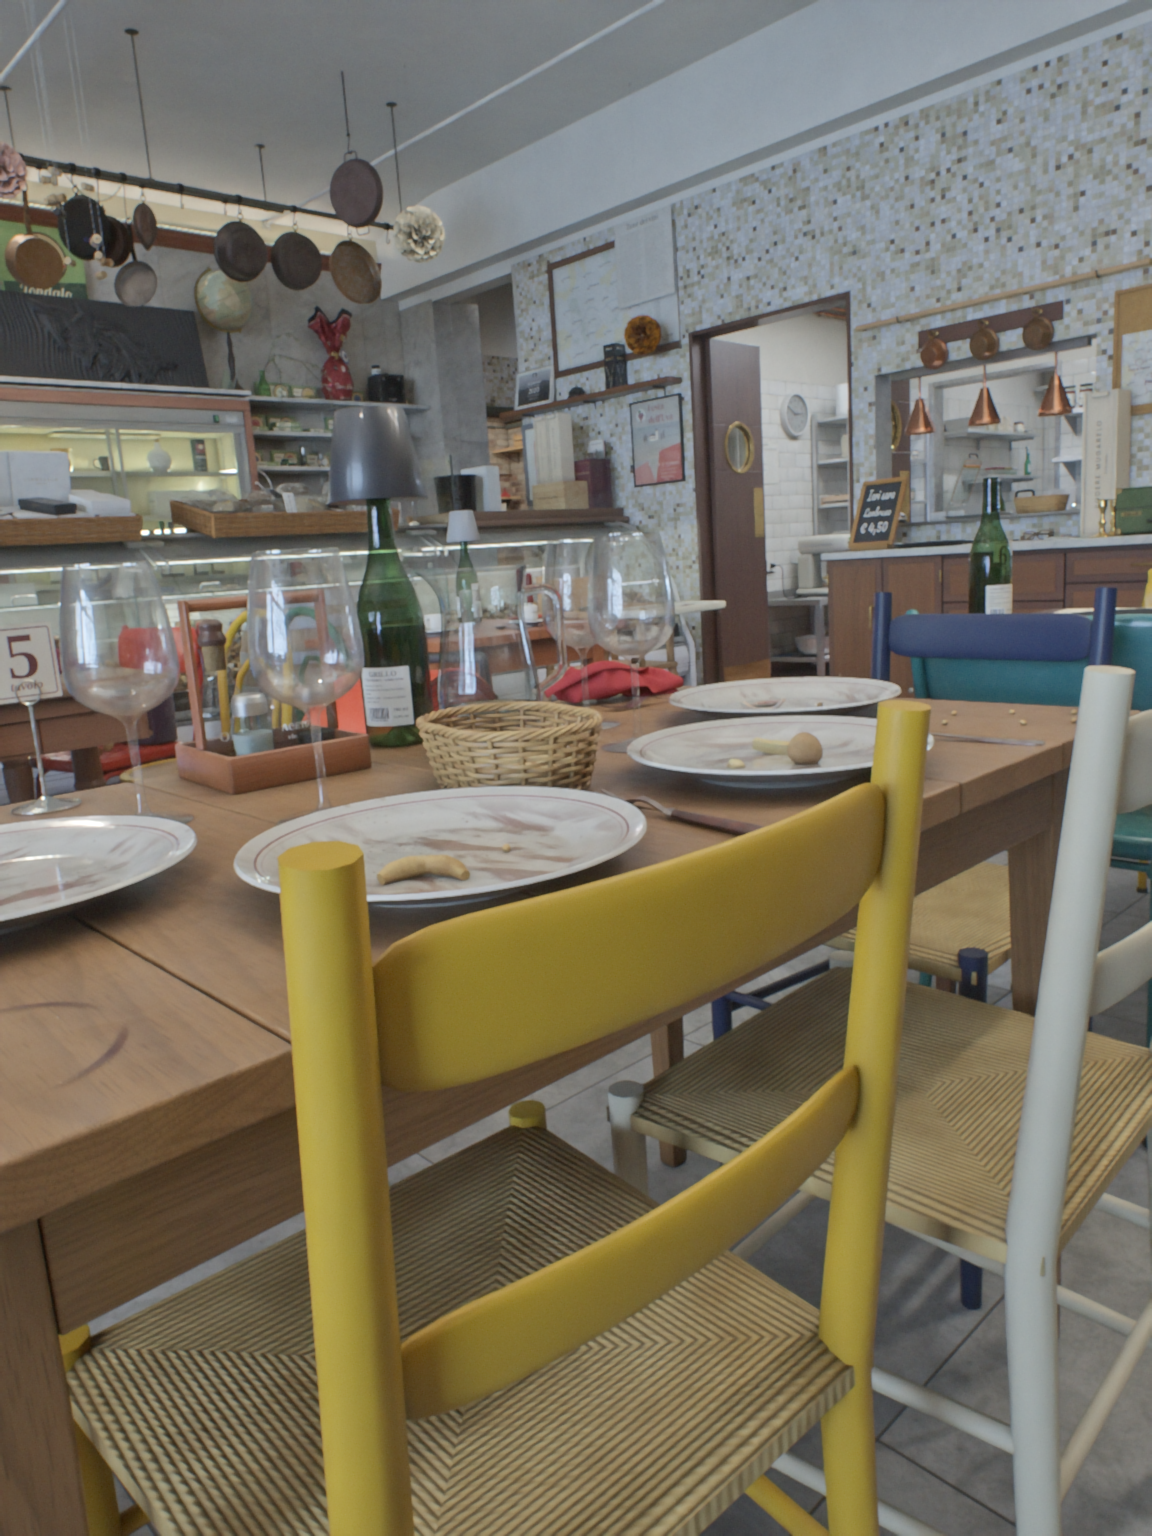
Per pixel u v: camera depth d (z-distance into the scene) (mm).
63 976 564
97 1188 407
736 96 5068
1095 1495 1067
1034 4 4065
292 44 4757
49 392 5579
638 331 5542
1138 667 1551
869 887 575
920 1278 1394
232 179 6201
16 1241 437
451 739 903
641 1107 979
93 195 6034
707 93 5181
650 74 5299
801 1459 946
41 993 542
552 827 767
